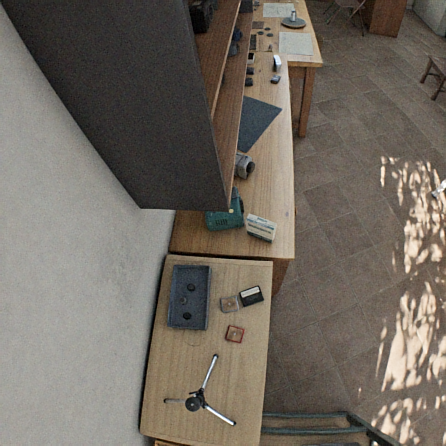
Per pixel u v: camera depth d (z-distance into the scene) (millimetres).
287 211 969
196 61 310
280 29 1802
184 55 301
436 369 1302
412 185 1937
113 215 579
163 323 785
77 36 268
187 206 673
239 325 765
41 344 344
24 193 321
